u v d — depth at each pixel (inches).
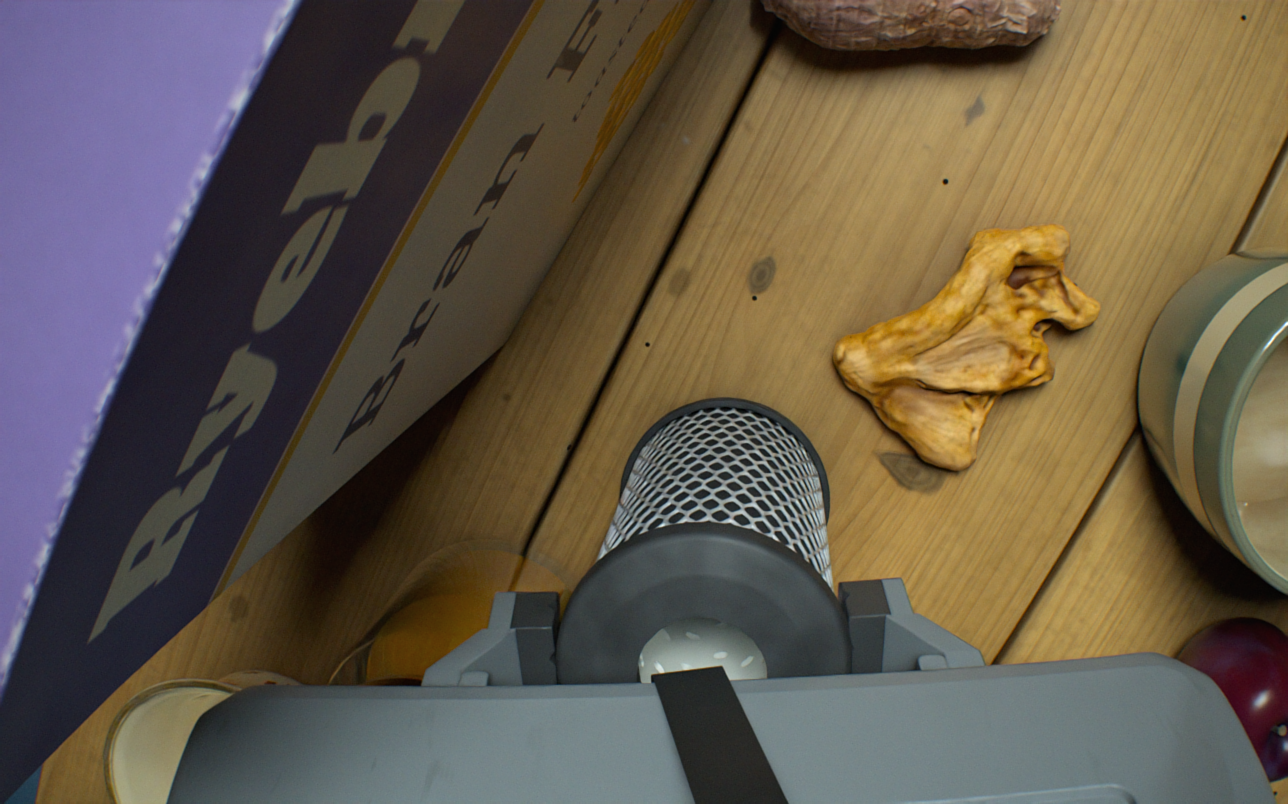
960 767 7.46
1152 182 12.71
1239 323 10.65
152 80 3.00
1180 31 12.22
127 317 3.19
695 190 13.48
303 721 8.22
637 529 10.33
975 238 12.64
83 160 3.08
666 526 9.56
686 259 13.59
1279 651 12.40
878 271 13.37
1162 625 14.03
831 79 12.88
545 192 9.47
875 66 12.79
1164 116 12.50
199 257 3.34
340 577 15.16
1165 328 12.41
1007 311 12.51
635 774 7.63
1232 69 12.25
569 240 13.69
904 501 14.02
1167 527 13.71
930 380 12.92
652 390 14.03
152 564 4.74
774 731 7.94
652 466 12.28
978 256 12.39
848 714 8.05
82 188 3.10
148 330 3.27
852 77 12.85
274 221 3.82
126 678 5.38
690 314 13.75
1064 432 13.57
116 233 3.12
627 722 8.12
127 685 16.08
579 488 14.45
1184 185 12.67
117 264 3.15
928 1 11.18
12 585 3.47
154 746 14.33
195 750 7.93
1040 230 12.44
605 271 13.74
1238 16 12.08
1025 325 12.54
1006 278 12.52
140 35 2.97
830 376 13.74
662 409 14.08
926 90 12.78
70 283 3.18
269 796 7.49
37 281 3.19
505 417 14.33
